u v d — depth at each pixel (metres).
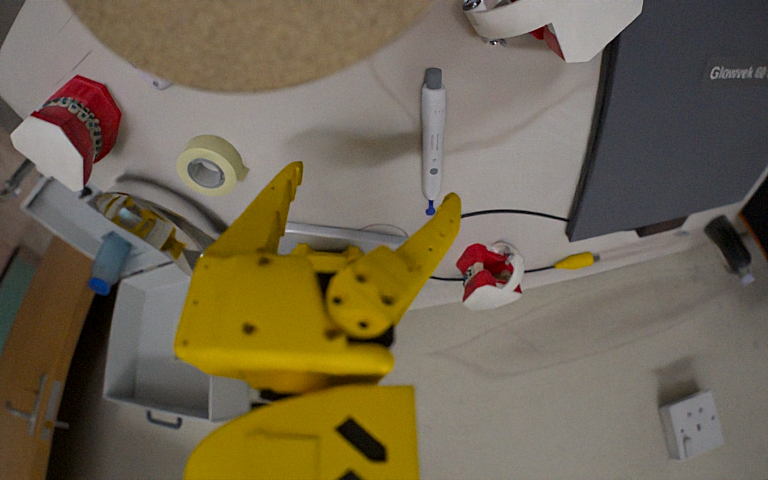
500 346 0.450
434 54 0.169
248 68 0.060
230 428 0.063
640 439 0.288
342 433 0.069
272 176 0.256
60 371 0.475
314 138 0.224
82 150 0.147
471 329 0.483
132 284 0.665
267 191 0.119
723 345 0.287
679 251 0.374
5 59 0.111
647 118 0.171
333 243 0.320
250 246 0.098
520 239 0.341
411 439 0.068
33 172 0.975
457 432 0.400
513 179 0.260
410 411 0.072
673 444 0.248
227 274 0.081
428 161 0.226
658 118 0.168
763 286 0.284
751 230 0.257
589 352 0.389
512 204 0.289
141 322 0.671
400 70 0.179
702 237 0.338
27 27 0.101
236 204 0.284
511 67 0.172
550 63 0.165
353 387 0.074
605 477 0.282
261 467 0.058
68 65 0.137
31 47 0.114
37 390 0.426
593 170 0.222
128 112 0.184
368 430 0.069
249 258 0.084
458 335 0.485
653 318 0.368
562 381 0.384
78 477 0.539
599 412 0.336
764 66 0.099
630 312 0.391
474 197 0.282
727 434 0.220
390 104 0.201
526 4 0.095
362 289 0.081
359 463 0.063
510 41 0.157
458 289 0.448
